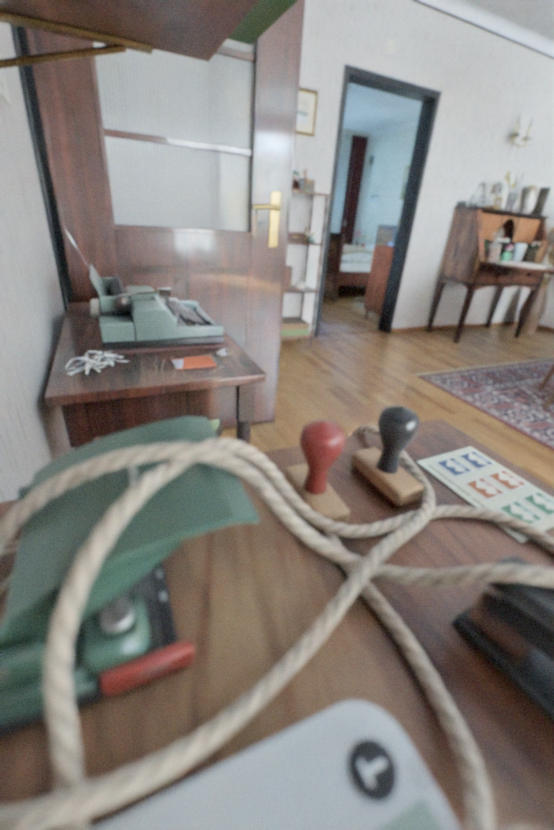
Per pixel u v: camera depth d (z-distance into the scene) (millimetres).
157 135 1276
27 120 1086
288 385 2517
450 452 361
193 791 124
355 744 137
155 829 116
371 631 197
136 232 1365
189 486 172
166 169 1332
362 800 125
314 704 165
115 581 144
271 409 2000
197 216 1445
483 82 3093
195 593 210
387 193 6786
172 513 157
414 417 273
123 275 1414
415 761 136
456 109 3108
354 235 7488
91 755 144
